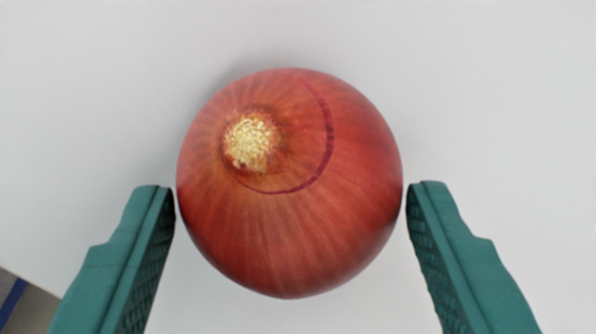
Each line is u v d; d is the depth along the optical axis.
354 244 0.166
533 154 0.234
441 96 0.222
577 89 0.223
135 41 0.208
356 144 0.162
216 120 0.161
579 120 0.229
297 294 0.175
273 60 0.213
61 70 0.211
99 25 0.205
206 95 0.218
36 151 0.224
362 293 0.259
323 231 0.159
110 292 0.132
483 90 0.222
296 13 0.207
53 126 0.220
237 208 0.157
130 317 0.133
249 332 0.266
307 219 0.157
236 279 0.175
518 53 0.216
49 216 0.236
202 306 0.258
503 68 0.218
